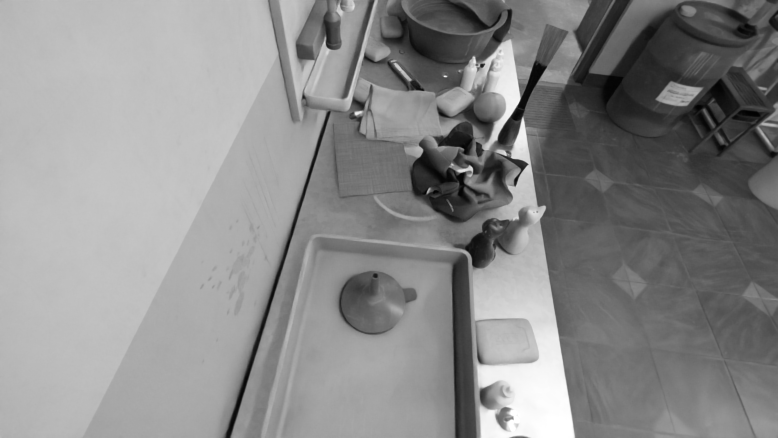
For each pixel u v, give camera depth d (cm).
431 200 68.7
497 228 53.9
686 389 133.9
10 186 16.9
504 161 66.4
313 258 59.2
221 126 35.9
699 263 165.7
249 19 39.0
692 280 160.4
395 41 100.8
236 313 45.8
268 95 47.1
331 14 51.8
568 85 239.4
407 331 54.5
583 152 203.5
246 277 47.6
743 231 177.7
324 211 66.6
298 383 49.6
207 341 38.9
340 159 73.9
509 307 57.9
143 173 25.7
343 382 50.0
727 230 177.5
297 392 48.9
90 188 21.4
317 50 52.8
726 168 202.6
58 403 21.1
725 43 165.3
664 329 146.7
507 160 67.1
